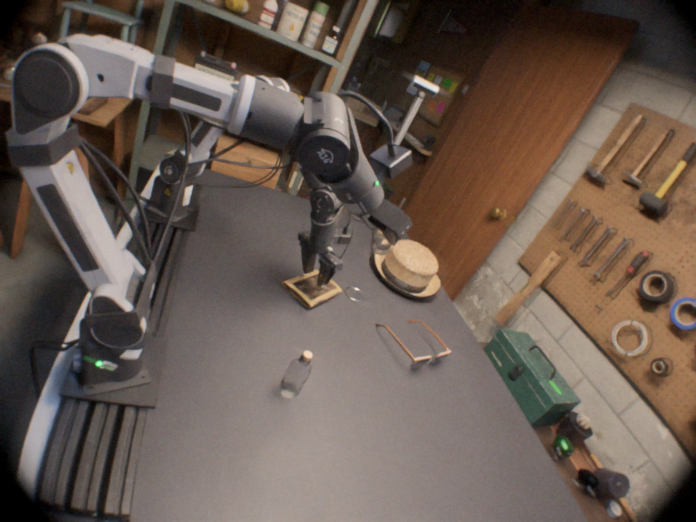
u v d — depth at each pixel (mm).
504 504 612
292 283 874
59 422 395
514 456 727
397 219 451
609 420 1291
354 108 3472
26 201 1275
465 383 870
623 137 1409
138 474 419
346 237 851
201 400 548
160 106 305
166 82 292
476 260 1917
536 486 677
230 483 463
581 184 1611
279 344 719
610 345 1344
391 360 825
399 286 1111
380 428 653
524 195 1723
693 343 1074
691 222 1159
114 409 445
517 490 651
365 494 532
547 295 1684
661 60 1350
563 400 1253
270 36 1441
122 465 398
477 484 630
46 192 310
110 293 379
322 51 1615
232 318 721
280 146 361
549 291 1652
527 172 1732
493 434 759
